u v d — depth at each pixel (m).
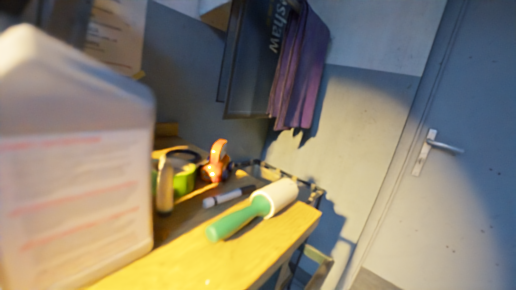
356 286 1.136
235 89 0.706
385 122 0.872
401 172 0.935
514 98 0.679
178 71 0.693
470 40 0.735
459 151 0.755
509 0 0.654
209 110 0.863
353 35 0.906
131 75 0.576
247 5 0.618
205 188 0.430
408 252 0.956
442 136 0.831
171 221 0.310
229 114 0.724
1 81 0.104
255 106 0.824
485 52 0.713
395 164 0.948
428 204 0.888
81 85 0.137
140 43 0.565
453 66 0.779
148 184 0.213
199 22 0.689
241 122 1.053
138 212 0.212
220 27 0.763
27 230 0.135
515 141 0.690
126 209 0.199
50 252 0.151
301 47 0.680
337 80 0.980
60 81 0.127
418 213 0.916
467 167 0.788
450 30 0.760
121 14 0.503
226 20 0.772
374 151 0.914
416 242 0.931
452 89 0.791
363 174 0.955
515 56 0.664
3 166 0.116
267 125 1.252
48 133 0.130
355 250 1.110
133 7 0.519
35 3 0.378
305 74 0.787
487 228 0.763
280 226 0.357
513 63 0.670
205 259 0.256
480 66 0.727
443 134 0.828
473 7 0.716
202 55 0.746
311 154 1.112
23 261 0.137
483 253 0.776
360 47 0.896
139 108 0.179
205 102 0.832
